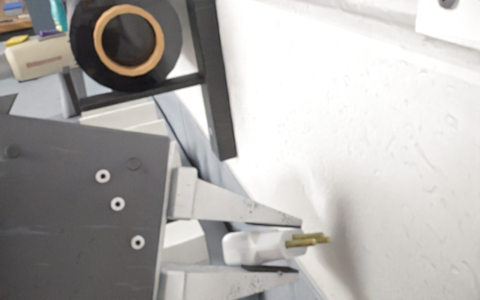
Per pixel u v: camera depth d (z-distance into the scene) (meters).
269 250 0.242
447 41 0.131
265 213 0.245
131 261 0.205
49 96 1.151
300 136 0.267
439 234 0.167
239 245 0.253
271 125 0.312
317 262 0.299
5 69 0.759
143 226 0.209
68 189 0.198
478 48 0.121
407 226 0.185
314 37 0.217
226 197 0.235
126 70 0.350
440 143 0.153
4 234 0.187
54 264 0.193
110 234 0.203
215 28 0.368
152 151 0.213
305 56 0.232
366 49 0.179
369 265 0.228
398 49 0.160
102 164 0.204
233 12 0.325
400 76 0.163
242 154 0.411
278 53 0.265
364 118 0.194
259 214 0.243
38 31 1.971
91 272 0.198
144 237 0.208
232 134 0.418
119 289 0.202
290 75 0.257
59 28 1.754
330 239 0.248
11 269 0.187
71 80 0.348
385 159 0.187
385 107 0.177
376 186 0.200
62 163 0.198
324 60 0.214
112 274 0.202
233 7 0.322
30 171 0.192
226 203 0.235
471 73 0.132
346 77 0.199
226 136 0.416
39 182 0.193
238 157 0.429
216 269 0.239
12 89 1.248
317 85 0.228
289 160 0.296
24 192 0.191
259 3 0.273
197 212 0.227
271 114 0.305
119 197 0.206
